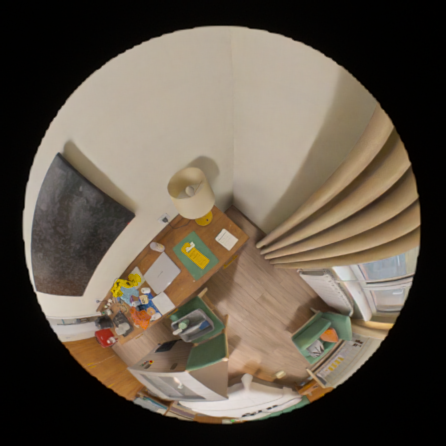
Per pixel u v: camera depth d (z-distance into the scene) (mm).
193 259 892
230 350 1151
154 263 888
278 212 1051
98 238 403
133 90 149
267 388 470
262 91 320
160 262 889
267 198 1036
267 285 1464
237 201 1584
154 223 808
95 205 314
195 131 517
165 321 1344
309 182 569
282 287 1432
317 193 374
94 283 544
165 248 941
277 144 553
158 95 237
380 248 171
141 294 817
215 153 763
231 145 807
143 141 366
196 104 380
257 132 581
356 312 620
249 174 979
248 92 367
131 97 170
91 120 116
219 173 984
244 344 1178
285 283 1446
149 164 477
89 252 377
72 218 226
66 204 177
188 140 535
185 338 828
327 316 821
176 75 190
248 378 670
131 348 1059
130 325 696
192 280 851
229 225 970
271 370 883
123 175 402
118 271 761
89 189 255
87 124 113
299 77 139
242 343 1187
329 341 590
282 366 886
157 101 259
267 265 1552
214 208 1026
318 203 386
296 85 188
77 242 286
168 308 777
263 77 237
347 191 303
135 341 1148
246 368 973
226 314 1362
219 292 1480
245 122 572
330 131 261
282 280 1465
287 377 701
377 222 157
